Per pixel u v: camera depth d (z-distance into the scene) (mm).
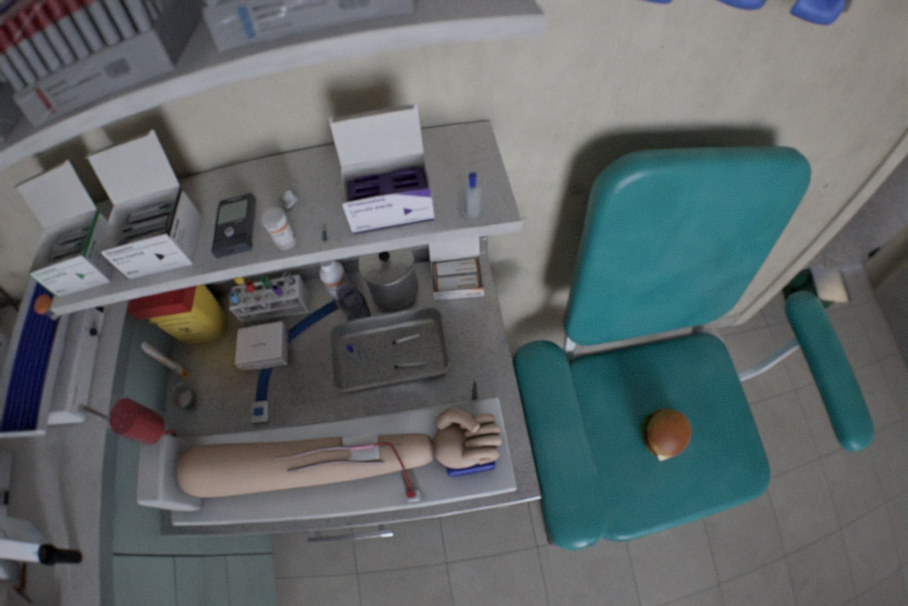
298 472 623
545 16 309
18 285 720
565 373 809
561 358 824
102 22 242
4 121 281
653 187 652
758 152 643
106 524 559
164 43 280
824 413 1465
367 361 826
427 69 551
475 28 312
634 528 883
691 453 949
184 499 628
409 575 1282
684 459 944
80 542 525
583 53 556
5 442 598
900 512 1226
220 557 929
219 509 677
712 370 1048
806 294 875
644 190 655
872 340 1603
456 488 697
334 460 630
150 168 483
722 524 1307
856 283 1753
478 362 822
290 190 565
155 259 505
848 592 1118
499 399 787
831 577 1159
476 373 812
